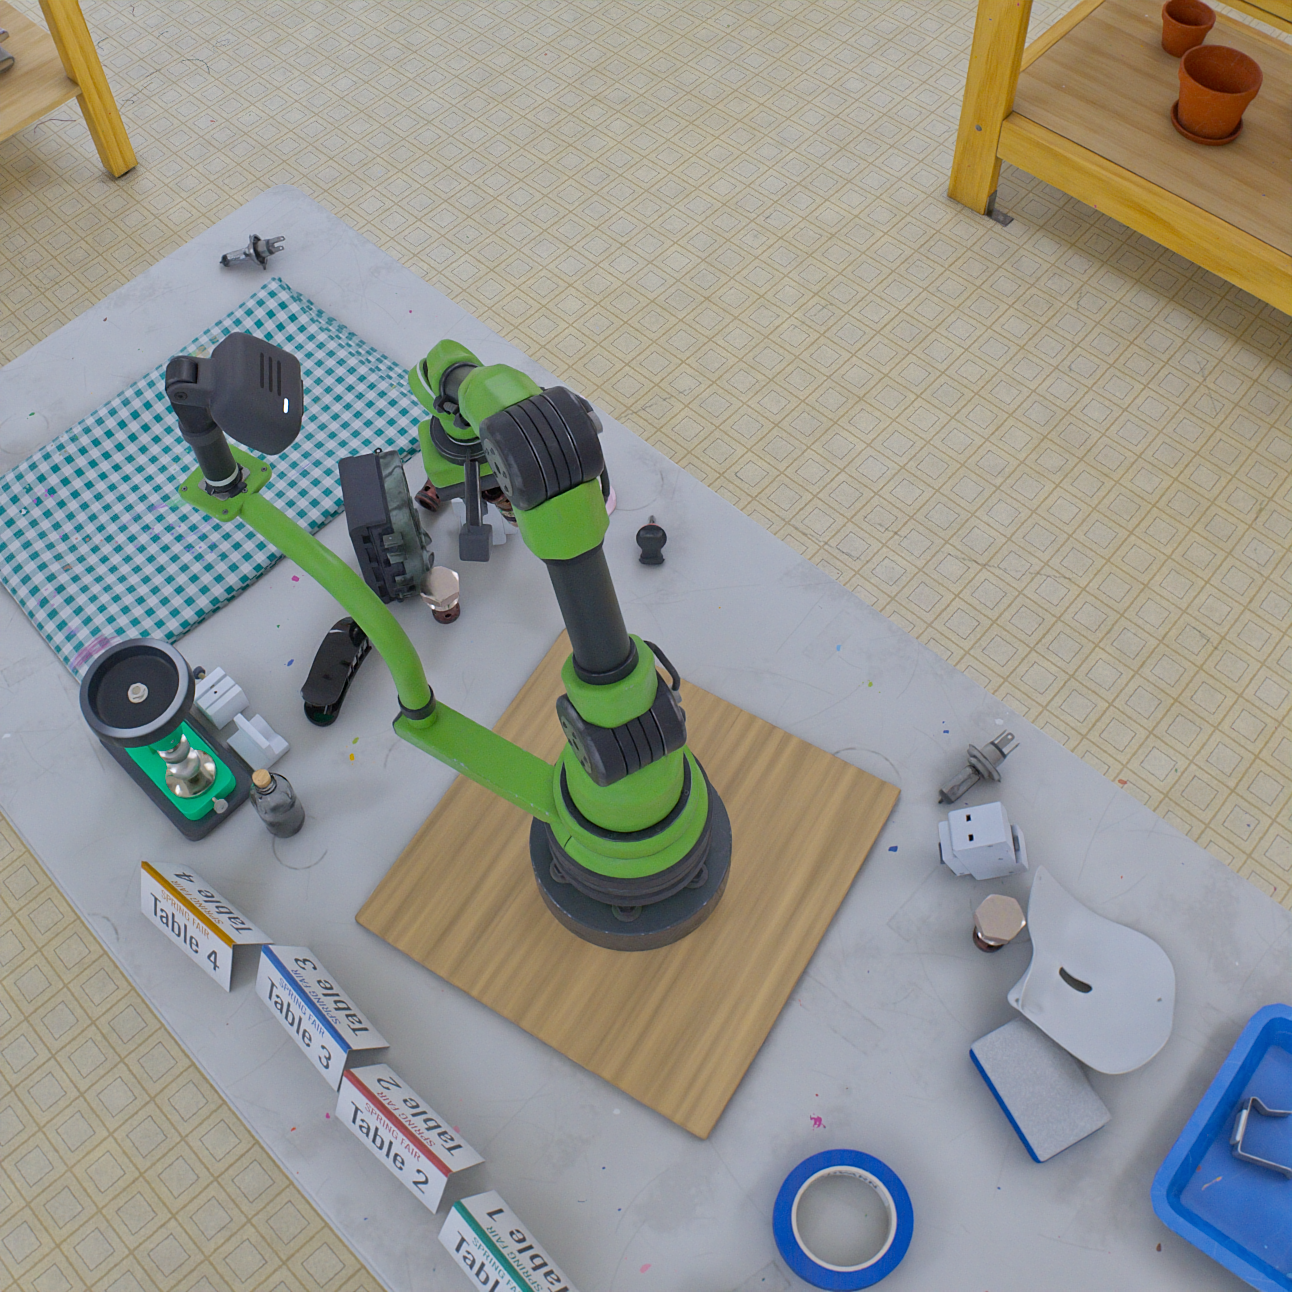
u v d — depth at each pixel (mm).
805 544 2328
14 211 3062
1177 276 2630
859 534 2330
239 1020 1202
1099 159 2500
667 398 2555
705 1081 1126
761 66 3142
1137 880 1204
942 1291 1005
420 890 1258
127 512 1568
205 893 1260
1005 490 2357
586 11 3333
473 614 1455
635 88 3130
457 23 3348
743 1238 1050
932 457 2416
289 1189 1746
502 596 1466
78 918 2016
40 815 1347
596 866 1125
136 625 1466
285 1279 1671
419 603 1470
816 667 1379
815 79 3097
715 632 1415
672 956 1198
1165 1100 1078
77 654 1451
